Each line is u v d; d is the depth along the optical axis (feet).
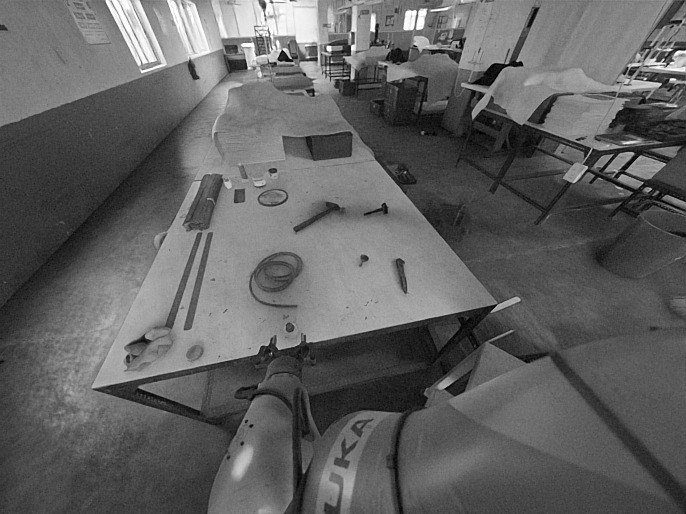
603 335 4.584
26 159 6.543
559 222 7.195
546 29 10.778
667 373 0.274
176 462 3.402
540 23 10.981
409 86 13.925
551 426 0.318
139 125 11.968
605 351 0.342
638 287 5.377
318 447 0.637
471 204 8.054
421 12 38.454
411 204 3.679
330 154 4.987
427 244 2.994
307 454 0.911
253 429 0.940
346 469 0.522
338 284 2.566
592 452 0.279
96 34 10.020
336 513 0.476
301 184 4.265
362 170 4.613
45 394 4.107
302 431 0.972
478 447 0.369
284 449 0.869
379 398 3.915
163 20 16.868
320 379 4.155
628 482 0.251
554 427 0.315
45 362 4.517
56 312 5.341
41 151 6.979
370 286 2.533
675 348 0.288
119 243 7.074
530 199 7.187
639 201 7.461
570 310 5.000
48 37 7.814
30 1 7.412
